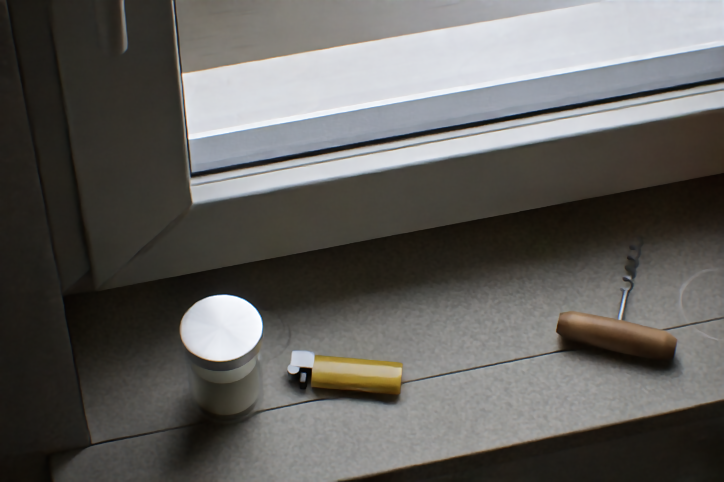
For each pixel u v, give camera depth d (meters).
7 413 1.288
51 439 1.323
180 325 1.305
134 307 1.412
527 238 1.455
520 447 1.343
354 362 1.367
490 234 1.457
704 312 1.412
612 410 1.358
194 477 1.322
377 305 1.414
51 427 1.312
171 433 1.344
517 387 1.370
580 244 1.451
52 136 1.287
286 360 1.383
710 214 1.470
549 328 1.402
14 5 1.191
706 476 1.587
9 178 1.116
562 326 1.381
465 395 1.366
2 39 1.033
